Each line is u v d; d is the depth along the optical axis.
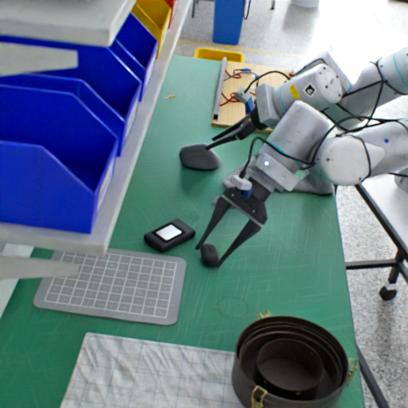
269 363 1.288
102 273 1.457
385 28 5.577
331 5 5.957
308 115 1.464
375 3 6.172
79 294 1.394
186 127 2.061
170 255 1.536
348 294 1.485
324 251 1.607
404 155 1.379
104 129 0.937
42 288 1.397
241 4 4.669
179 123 2.079
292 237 1.642
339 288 1.499
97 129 0.938
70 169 0.970
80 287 1.412
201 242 1.543
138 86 1.096
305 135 1.466
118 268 1.476
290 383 1.251
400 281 2.785
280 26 5.321
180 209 1.693
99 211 0.898
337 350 1.257
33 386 1.187
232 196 1.529
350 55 4.943
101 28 0.688
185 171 1.847
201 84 2.339
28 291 1.389
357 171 1.362
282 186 1.462
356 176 1.362
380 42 5.264
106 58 1.090
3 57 0.687
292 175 1.460
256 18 5.425
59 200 0.829
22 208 0.841
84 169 0.974
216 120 2.080
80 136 0.946
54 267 0.837
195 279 1.476
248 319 1.387
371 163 1.363
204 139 2.009
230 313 1.397
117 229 1.597
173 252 1.546
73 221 0.845
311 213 1.738
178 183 1.793
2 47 0.681
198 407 1.185
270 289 1.473
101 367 1.239
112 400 1.179
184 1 1.688
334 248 1.621
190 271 1.496
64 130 0.943
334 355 1.253
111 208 0.907
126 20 1.255
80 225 0.848
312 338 1.293
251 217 1.500
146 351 1.284
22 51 0.681
